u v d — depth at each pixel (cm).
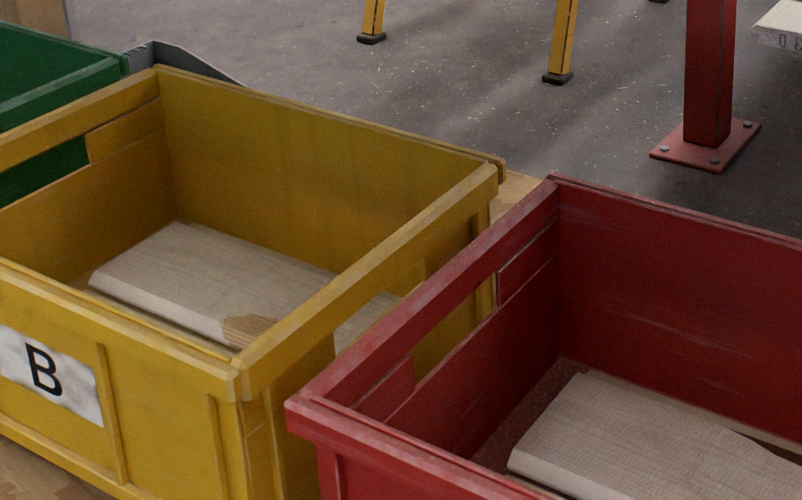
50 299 71.4
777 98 191.7
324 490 64.2
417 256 78.9
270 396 68.0
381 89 197.5
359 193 95.9
